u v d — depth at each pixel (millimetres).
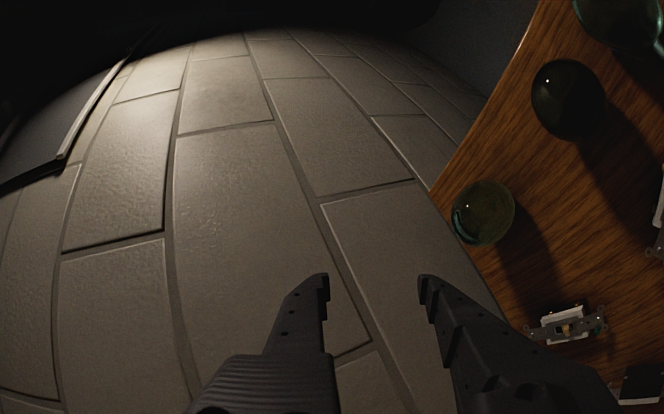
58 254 195
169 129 408
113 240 247
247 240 311
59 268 185
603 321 109
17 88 236
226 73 600
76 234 225
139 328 197
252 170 390
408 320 288
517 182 215
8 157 199
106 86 476
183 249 277
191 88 521
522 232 217
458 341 51
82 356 138
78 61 565
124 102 441
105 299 197
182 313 229
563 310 159
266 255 305
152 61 609
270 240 319
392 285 317
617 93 93
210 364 203
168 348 197
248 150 417
